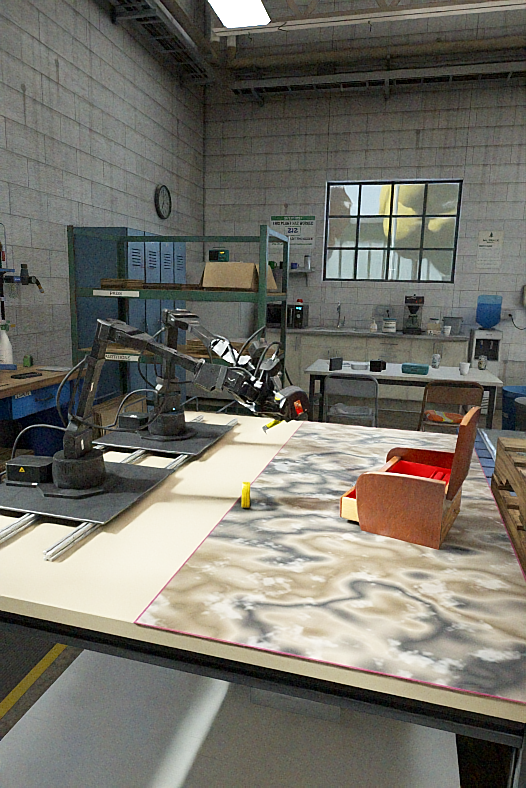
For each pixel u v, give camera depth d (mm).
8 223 3605
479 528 1276
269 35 6483
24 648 2053
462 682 769
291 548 1153
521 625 905
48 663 1983
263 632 869
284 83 6176
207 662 888
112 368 4436
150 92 5411
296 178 6693
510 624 907
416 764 1329
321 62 6113
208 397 6623
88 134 4425
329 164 6569
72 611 919
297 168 6670
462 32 5982
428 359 6119
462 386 4121
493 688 759
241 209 6929
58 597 952
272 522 1279
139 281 3405
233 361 1555
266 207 6846
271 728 1426
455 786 1272
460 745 1674
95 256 4299
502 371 6491
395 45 6168
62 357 4295
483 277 6363
